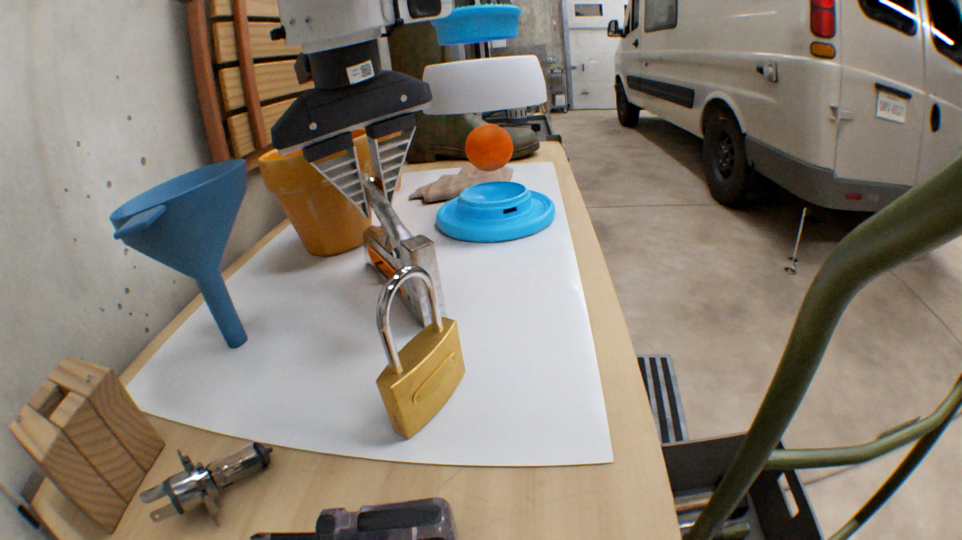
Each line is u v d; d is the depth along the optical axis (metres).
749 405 1.219
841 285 0.139
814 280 0.160
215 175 0.299
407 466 0.205
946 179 0.065
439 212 0.495
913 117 1.279
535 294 0.344
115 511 0.143
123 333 0.291
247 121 0.445
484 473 0.198
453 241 0.455
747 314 1.669
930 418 0.185
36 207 0.181
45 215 0.193
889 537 0.576
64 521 0.122
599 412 0.225
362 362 0.285
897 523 0.598
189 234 0.224
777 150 1.908
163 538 0.144
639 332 1.673
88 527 0.129
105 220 0.271
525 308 0.328
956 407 0.198
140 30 0.272
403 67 0.720
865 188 1.538
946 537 0.413
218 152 0.417
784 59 1.617
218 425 0.229
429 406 0.228
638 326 1.710
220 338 0.322
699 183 3.339
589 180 3.582
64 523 0.121
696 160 4.036
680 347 1.552
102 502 0.135
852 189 1.561
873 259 0.113
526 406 0.236
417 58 0.704
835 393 1.147
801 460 0.212
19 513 0.099
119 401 0.174
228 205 0.244
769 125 1.940
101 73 0.235
